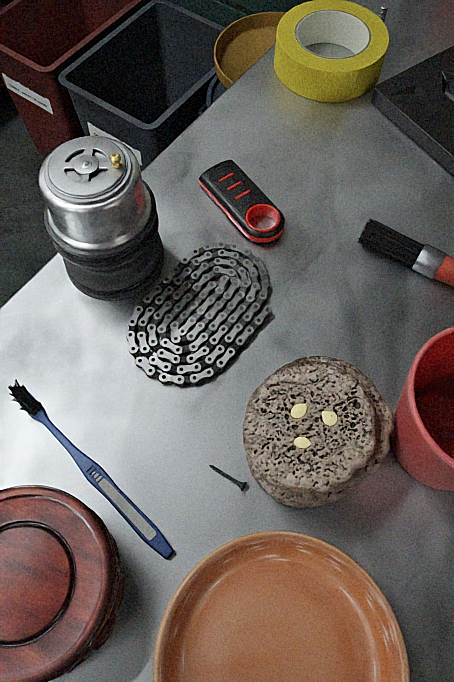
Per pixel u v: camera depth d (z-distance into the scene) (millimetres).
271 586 383
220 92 1224
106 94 1434
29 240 1572
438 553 400
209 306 487
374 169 560
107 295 489
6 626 335
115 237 427
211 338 468
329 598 380
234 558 384
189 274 498
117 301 492
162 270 507
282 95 606
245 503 416
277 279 502
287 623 371
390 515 412
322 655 363
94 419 445
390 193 546
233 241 521
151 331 471
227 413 447
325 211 536
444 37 649
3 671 324
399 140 577
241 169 541
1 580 346
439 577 393
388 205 539
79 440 437
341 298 494
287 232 525
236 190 526
